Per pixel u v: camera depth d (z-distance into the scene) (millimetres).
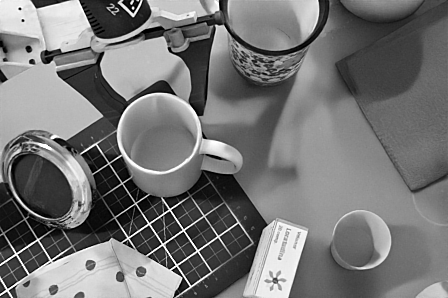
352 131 841
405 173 816
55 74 854
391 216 818
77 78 745
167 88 847
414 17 876
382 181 827
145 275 789
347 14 876
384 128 832
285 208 819
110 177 821
